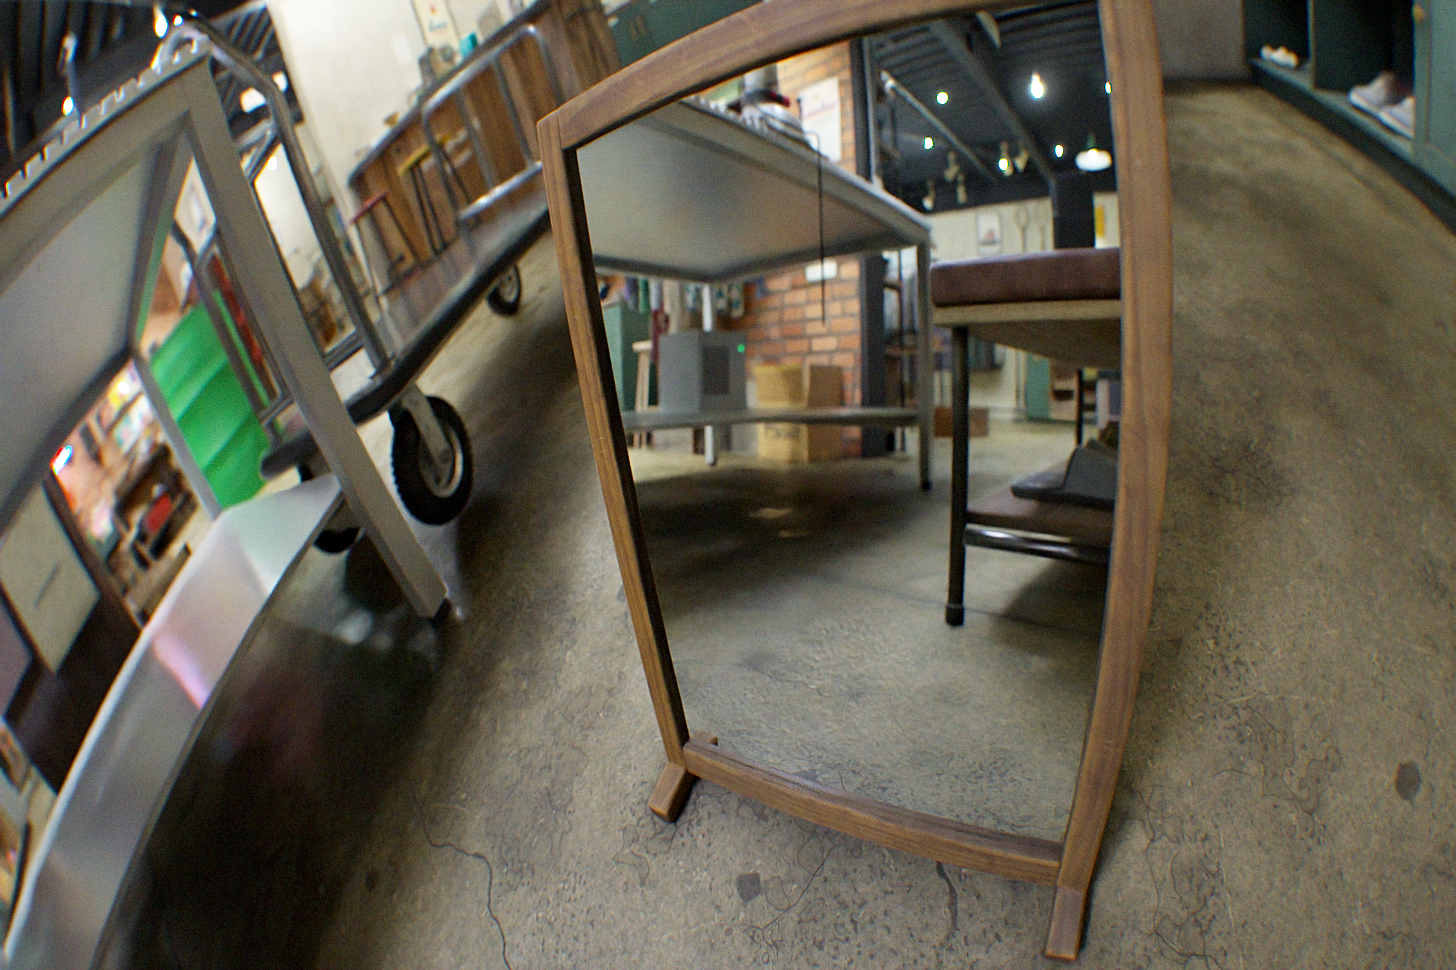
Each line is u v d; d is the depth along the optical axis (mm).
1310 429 431
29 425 451
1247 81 1286
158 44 1823
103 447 3734
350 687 783
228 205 461
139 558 3645
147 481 4436
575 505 882
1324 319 512
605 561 759
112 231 437
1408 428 340
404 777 609
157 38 1800
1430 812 155
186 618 714
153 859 629
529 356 1488
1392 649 249
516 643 711
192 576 906
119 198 401
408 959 431
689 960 384
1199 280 684
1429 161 446
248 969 435
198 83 386
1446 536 247
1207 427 512
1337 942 170
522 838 505
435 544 986
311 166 7006
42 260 267
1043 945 299
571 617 707
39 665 650
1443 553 243
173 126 371
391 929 459
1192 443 509
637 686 595
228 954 453
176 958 448
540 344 1519
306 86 2483
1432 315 386
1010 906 328
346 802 607
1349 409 411
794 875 407
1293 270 604
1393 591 273
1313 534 364
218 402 1994
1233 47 1271
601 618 687
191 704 461
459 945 435
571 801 520
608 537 793
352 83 2832
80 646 831
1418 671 219
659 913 418
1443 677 194
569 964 404
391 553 724
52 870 325
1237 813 277
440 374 1817
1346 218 621
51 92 1024
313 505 703
